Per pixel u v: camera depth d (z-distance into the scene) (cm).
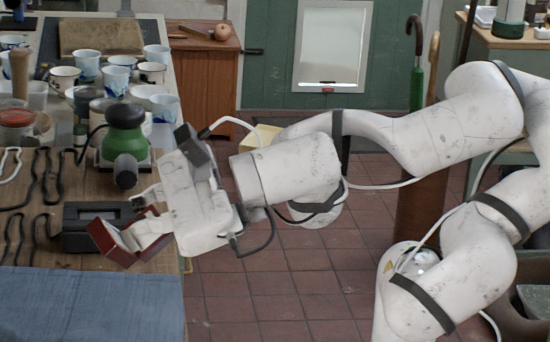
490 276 138.1
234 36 456.9
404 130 135.6
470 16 339.5
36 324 159.2
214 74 450.7
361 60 500.8
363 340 325.0
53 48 321.5
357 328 331.2
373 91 509.0
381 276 149.4
